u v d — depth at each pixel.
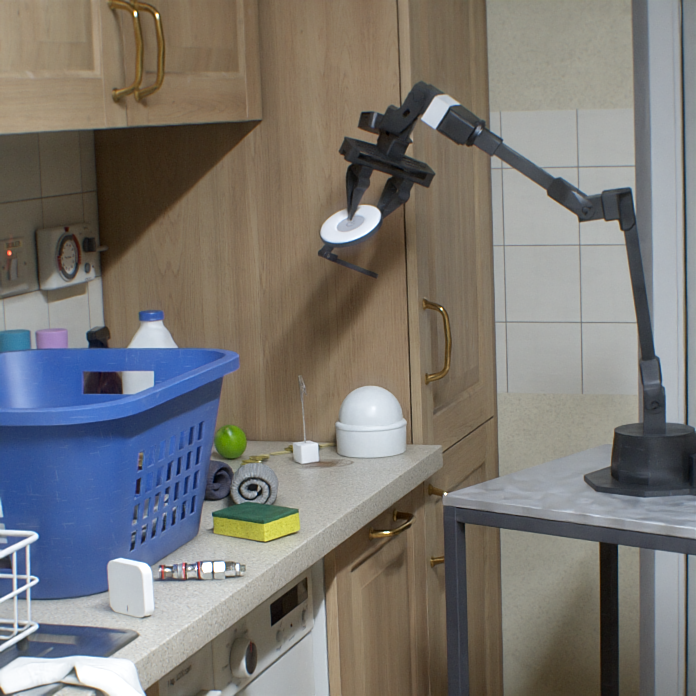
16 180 2.839
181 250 3.084
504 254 3.477
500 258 3.481
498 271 3.487
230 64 2.863
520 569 3.592
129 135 3.072
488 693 3.535
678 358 3.615
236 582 2.174
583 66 3.360
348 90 2.940
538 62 3.384
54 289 2.914
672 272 3.585
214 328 3.093
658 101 3.527
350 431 2.918
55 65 2.295
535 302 3.477
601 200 2.597
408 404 3.015
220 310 3.083
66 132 2.999
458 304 3.230
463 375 3.280
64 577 2.110
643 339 2.654
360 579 2.726
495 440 3.526
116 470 2.098
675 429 2.689
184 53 2.680
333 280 3.012
